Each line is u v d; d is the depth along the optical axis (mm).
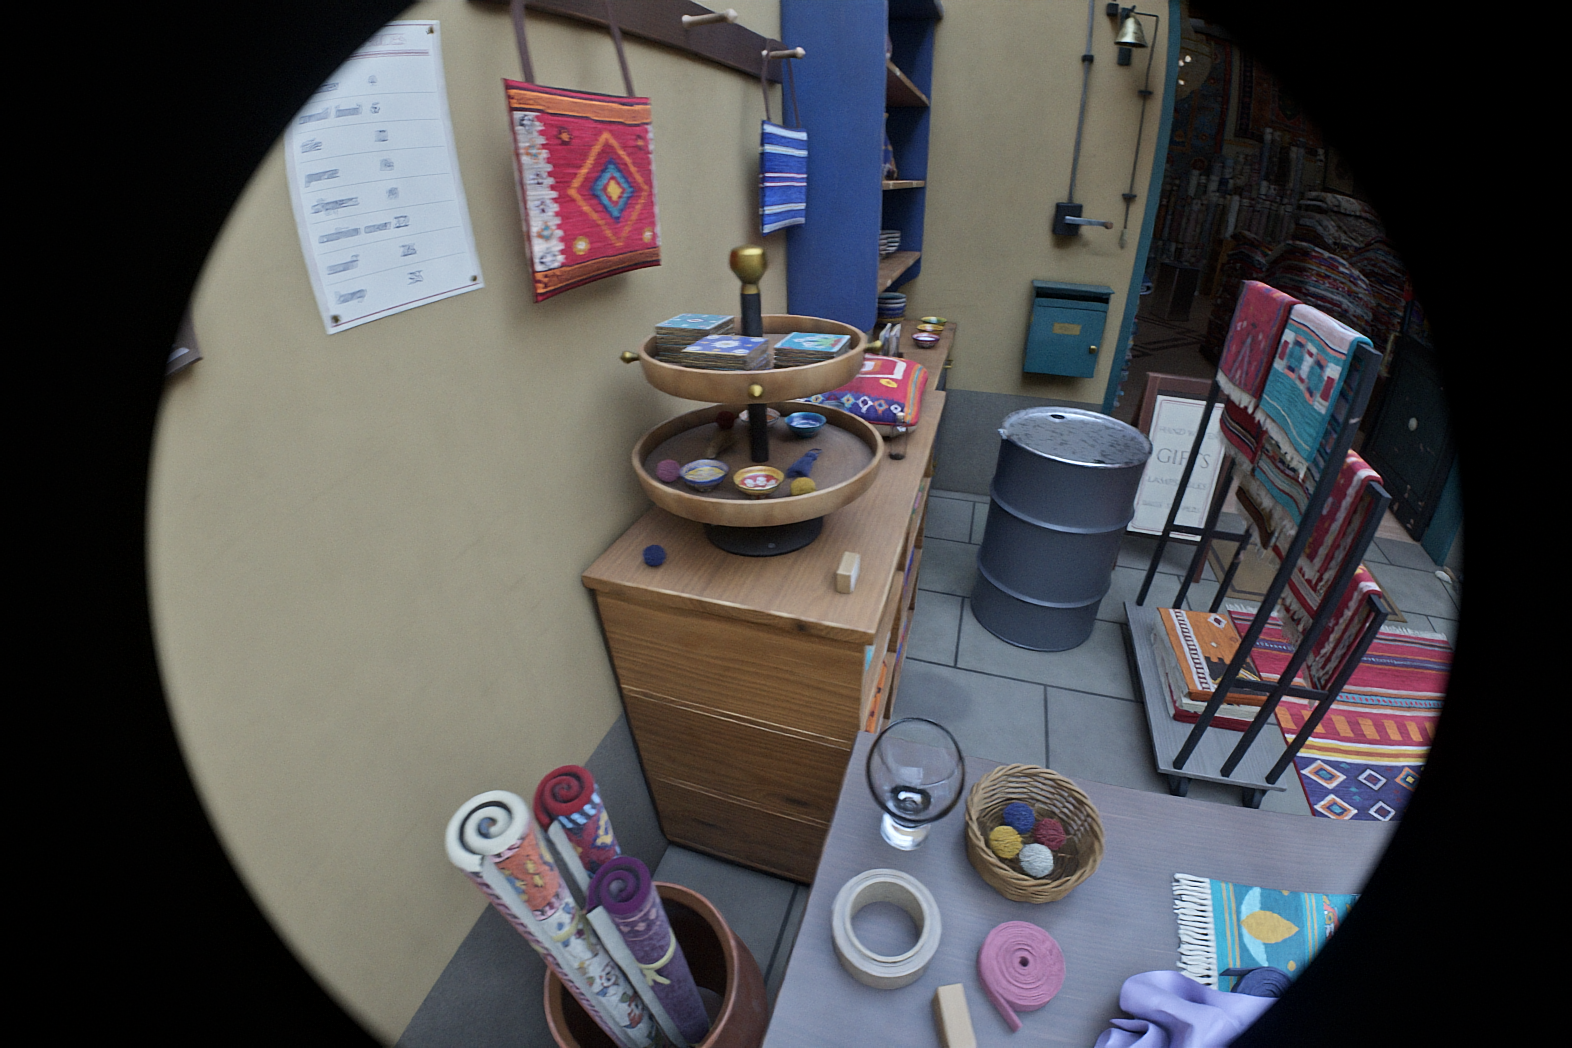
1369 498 1005
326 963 518
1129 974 515
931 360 2047
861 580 899
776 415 1079
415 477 608
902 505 1095
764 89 1157
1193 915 557
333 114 422
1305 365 1041
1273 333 1182
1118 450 1726
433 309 592
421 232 555
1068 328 2306
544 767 905
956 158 2208
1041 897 566
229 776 428
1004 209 2257
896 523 1041
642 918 603
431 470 628
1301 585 1224
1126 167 2037
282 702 485
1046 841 622
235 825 429
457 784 723
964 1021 465
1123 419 3855
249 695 451
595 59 740
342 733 552
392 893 625
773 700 963
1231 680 1241
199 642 401
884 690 1407
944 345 2220
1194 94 7605
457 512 674
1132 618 1943
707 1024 901
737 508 792
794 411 1129
